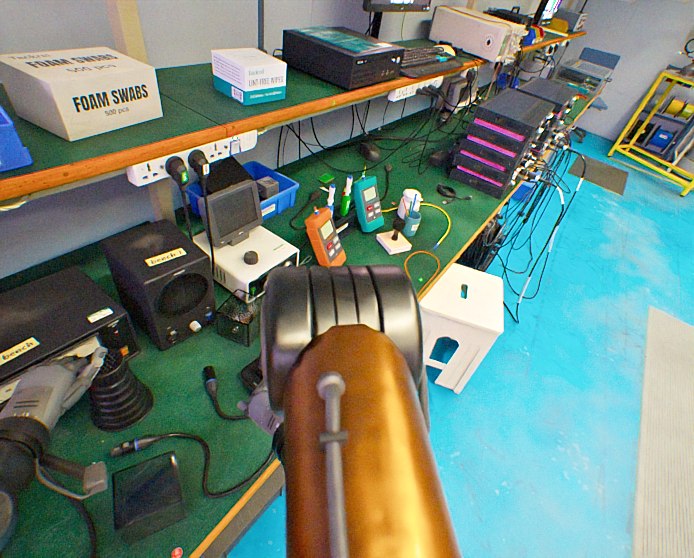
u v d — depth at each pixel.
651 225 3.303
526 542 1.278
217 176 1.128
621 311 2.318
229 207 0.873
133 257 0.679
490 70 3.063
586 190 3.598
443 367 1.579
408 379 0.197
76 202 0.925
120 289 0.755
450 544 0.146
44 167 0.530
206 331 0.831
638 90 4.599
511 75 2.188
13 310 0.635
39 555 0.523
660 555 1.332
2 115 0.486
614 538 1.344
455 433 1.520
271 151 1.410
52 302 0.660
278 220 1.174
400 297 0.222
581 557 1.279
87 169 0.556
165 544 0.552
